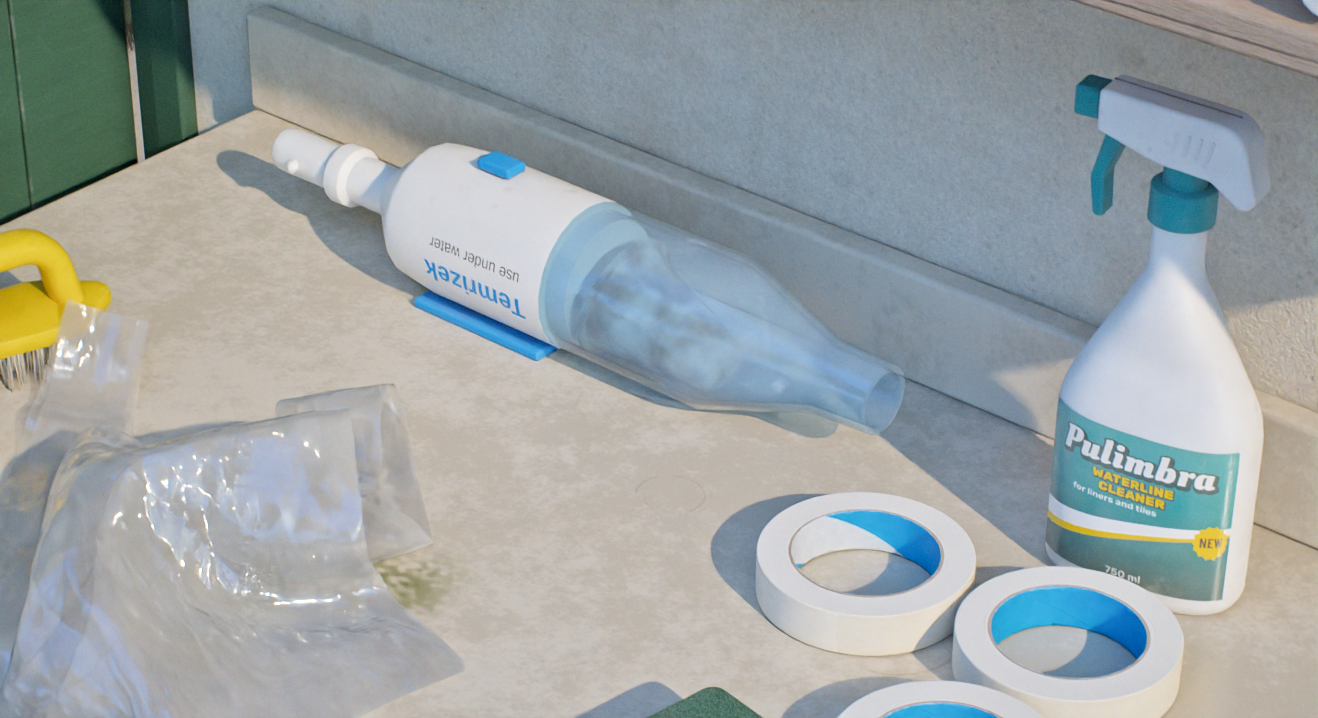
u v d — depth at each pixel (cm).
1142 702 141.9
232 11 201.4
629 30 177.3
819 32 167.5
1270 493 156.5
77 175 210.1
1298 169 150.1
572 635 149.2
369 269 181.5
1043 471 162.5
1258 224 153.0
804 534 153.5
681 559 155.1
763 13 169.7
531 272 168.3
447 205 172.3
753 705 144.4
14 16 200.7
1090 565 152.0
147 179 191.6
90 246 183.8
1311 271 152.0
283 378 170.4
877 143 167.9
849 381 170.6
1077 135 158.4
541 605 151.4
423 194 173.3
